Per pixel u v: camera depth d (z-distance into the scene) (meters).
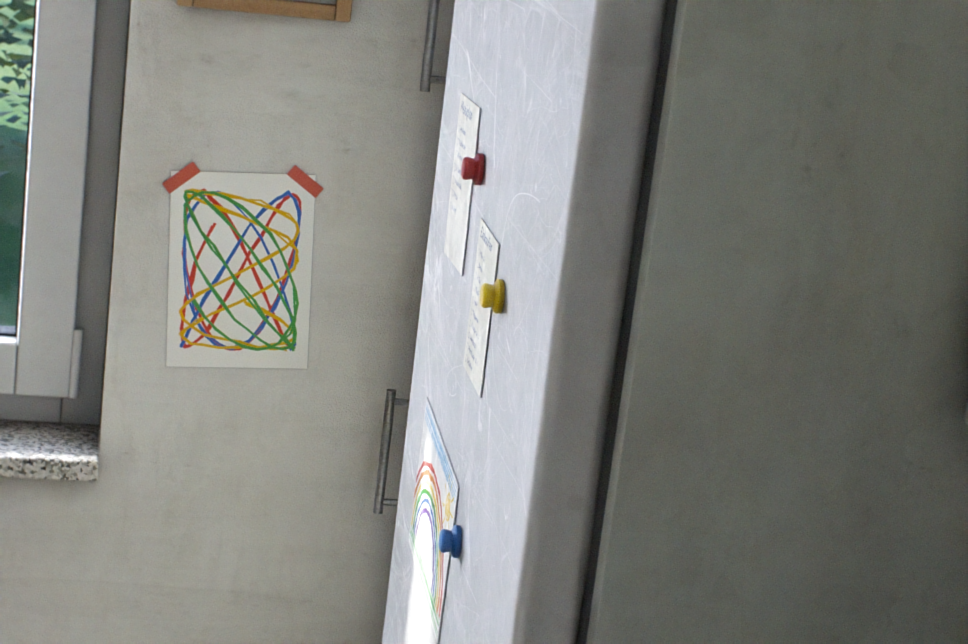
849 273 1.477
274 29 2.435
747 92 1.426
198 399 2.549
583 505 1.525
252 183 2.482
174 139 2.453
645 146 1.458
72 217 2.539
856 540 1.539
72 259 2.554
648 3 1.425
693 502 1.508
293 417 2.576
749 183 1.445
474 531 1.720
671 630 1.535
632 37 1.430
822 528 1.531
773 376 1.490
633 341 1.474
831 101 1.438
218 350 2.534
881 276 1.481
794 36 1.420
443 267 1.958
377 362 2.574
